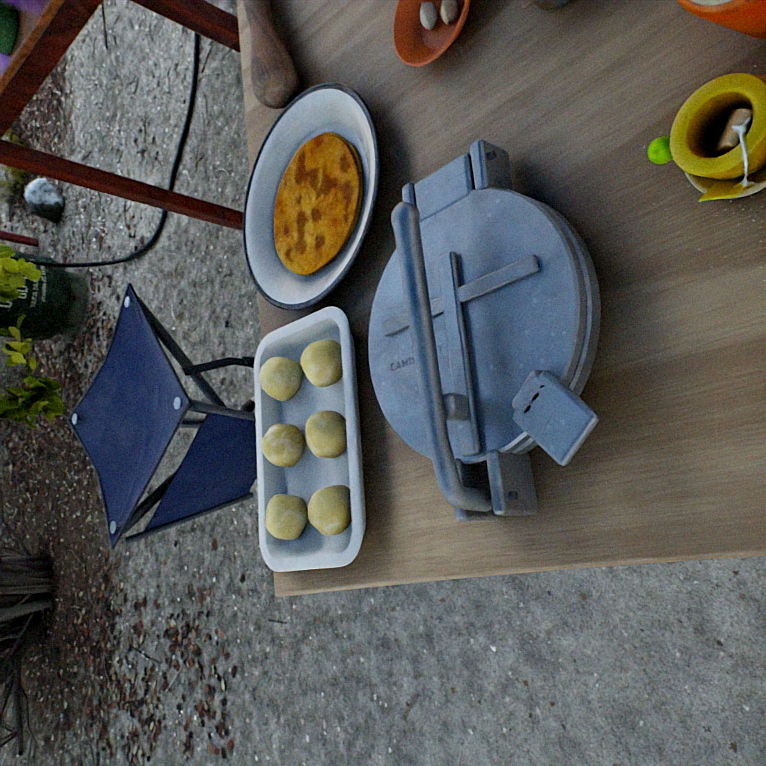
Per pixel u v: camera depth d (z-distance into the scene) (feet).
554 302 1.662
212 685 7.021
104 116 10.092
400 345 2.001
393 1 2.359
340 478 2.307
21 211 12.056
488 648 4.830
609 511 1.666
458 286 1.856
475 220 1.853
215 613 7.115
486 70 2.054
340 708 5.763
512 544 1.841
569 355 1.624
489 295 1.797
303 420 2.470
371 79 2.401
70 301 9.868
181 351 5.560
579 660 4.372
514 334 1.732
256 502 6.826
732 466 1.493
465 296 1.831
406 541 2.098
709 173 1.457
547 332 1.668
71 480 9.787
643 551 1.604
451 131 2.125
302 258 2.528
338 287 2.424
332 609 5.937
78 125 10.704
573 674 4.392
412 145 2.235
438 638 5.132
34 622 9.999
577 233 1.732
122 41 9.845
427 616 5.220
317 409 2.422
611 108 1.765
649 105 1.698
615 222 1.724
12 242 12.244
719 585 3.864
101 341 9.576
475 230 1.849
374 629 5.580
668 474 1.580
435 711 5.097
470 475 1.817
